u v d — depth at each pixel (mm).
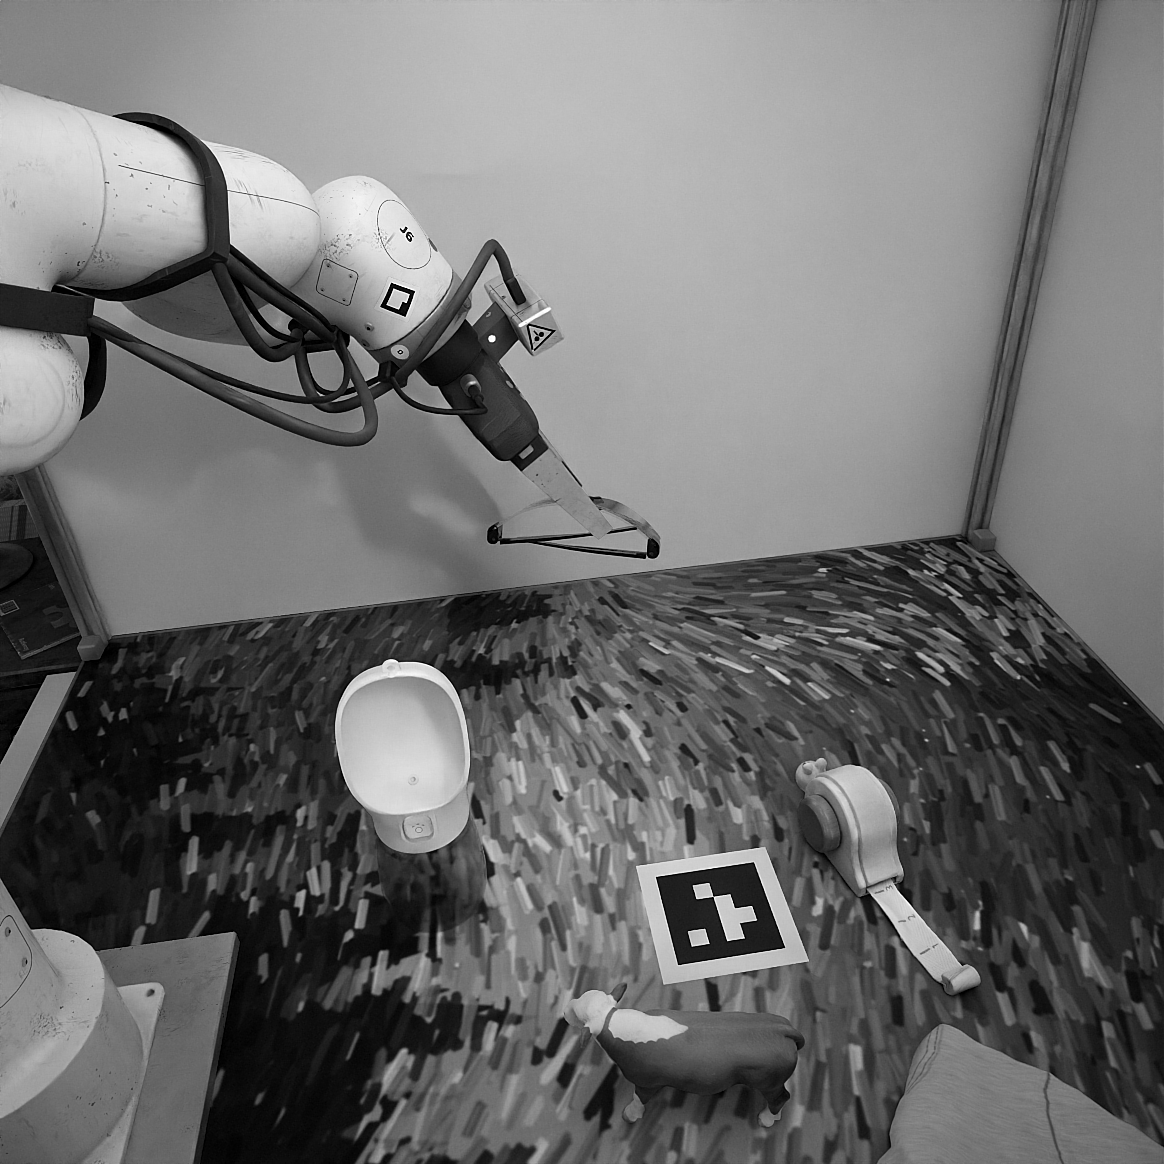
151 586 939
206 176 438
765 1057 497
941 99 796
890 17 756
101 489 877
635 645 908
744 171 806
